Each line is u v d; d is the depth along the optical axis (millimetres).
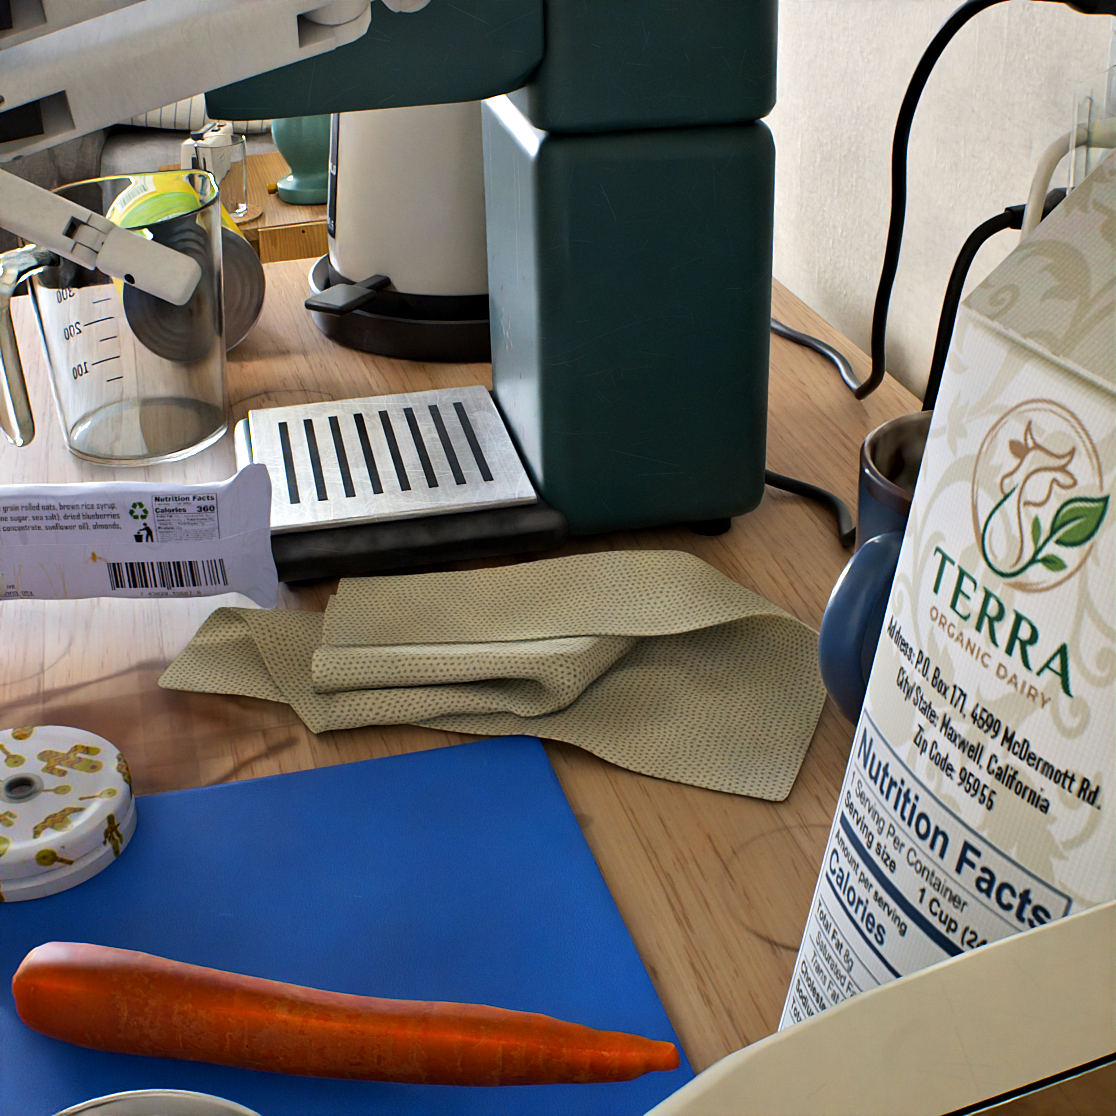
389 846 483
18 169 2516
